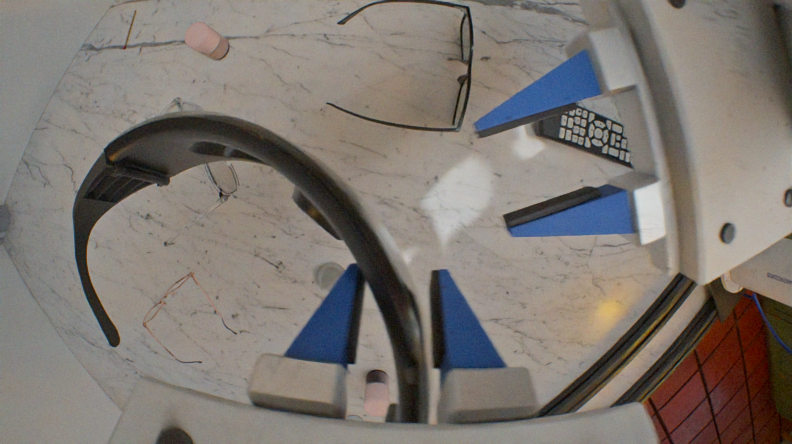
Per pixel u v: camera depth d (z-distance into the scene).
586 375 0.422
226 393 0.423
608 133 0.363
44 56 0.288
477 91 0.372
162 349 0.413
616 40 0.069
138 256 0.391
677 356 0.404
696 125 0.062
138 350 0.413
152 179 0.116
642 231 0.078
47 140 0.360
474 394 0.059
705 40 0.057
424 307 0.407
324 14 0.355
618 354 0.403
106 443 0.355
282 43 0.359
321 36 0.359
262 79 0.365
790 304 0.252
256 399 0.056
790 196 0.058
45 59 0.293
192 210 0.384
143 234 0.387
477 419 0.056
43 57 0.287
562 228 0.084
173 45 0.352
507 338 0.417
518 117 0.080
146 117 0.365
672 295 0.392
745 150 0.060
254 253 0.394
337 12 0.355
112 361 0.417
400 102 0.373
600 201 0.081
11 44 0.227
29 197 0.372
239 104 0.368
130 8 0.338
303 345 0.069
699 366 1.269
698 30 0.056
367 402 0.354
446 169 0.384
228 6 0.348
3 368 0.273
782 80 0.053
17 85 0.273
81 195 0.097
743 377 1.318
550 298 0.410
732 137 0.060
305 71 0.365
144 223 0.385
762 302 1.203
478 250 0.399
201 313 0.404
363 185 0.385
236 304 0.403
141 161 0.106
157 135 0.093
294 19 0.355
